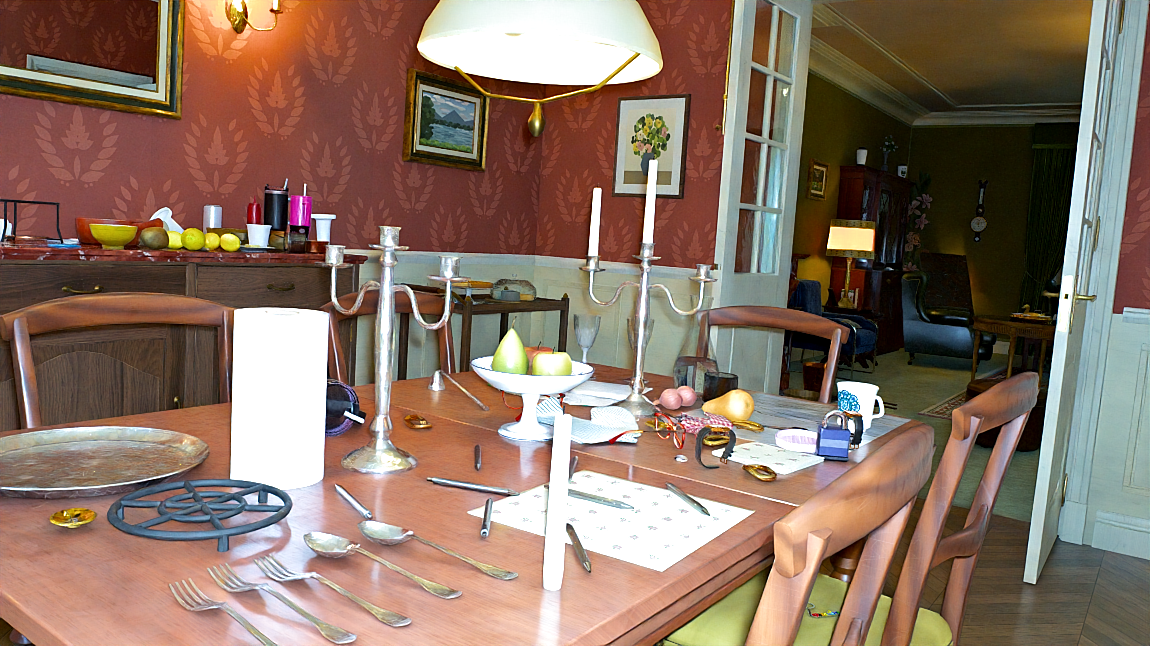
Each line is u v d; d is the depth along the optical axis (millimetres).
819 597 1596
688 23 4377
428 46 1468
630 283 1770
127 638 702
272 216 3431
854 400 1704
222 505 978
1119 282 3311
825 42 7528
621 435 1483
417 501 1111
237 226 3449
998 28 6653
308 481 1144
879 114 9978
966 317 8461
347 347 3287
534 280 5049
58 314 1539
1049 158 10073
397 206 4131
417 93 4104
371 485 1165
